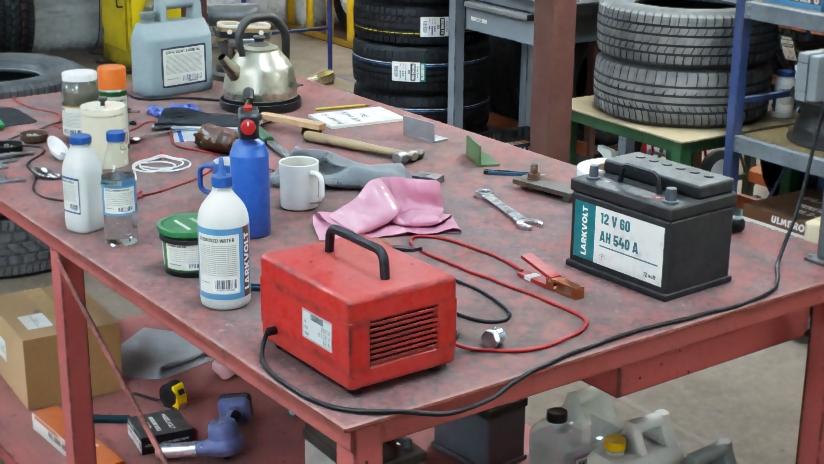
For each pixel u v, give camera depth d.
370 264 2.058
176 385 3.482
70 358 2.823
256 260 2.525
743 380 4.179
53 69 5.057
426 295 1.989
